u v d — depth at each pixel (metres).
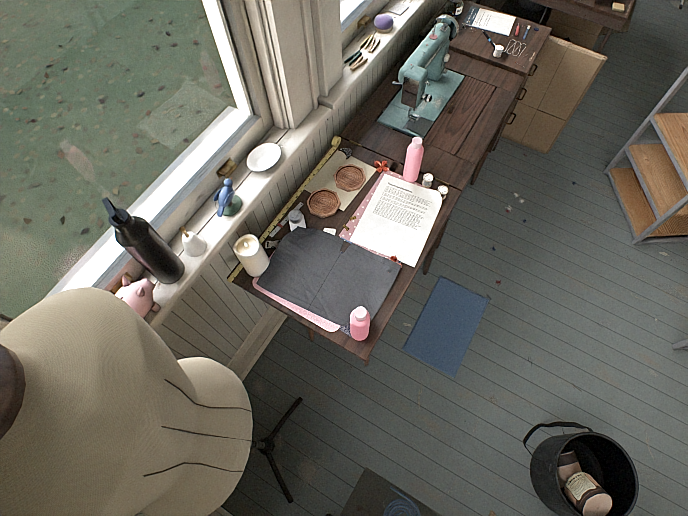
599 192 2.185
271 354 1.823
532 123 2.159
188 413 0.633
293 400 1.731
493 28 1.657
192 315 1.213
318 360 1.807
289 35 0.967
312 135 1.218
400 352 1.815
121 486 0.431
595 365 1.764
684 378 1.724
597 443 1.530
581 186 2.205
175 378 0.581
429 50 1.313
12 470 0.370
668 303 1.885
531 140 2.272
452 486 1.566
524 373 1.758
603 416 1.666
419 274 1.986
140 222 0.811
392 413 1.698
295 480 1.589
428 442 1.643
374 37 1.380
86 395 0.416
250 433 0.906
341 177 1.331
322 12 1.040
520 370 1.765
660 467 1.567
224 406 0.800
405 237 1.232
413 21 1.670
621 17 1.734
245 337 1.660
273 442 1.593
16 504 0.367
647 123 1.878
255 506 1.549
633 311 1.872
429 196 1.298
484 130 1.425
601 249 2.026
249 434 0.898
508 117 1.921
